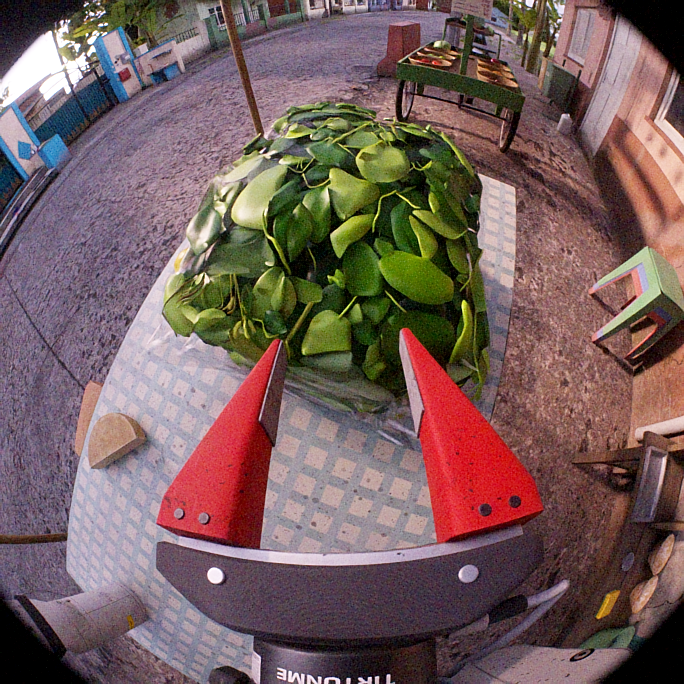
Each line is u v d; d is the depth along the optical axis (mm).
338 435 344
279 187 171
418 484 315
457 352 166
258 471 103
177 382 379
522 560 51
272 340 166
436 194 192
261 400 122
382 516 303
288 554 74
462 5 530
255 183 177
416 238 173
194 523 73
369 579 57
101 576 245
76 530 277
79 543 267
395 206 177
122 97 3835
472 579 51
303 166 203
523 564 50
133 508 307
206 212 180
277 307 163
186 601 250
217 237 162
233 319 161
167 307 156
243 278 172
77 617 97
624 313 847
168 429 354
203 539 77
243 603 51
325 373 170
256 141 210
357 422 348
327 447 339
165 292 158
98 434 322
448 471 84
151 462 335
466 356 175
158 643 199
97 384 695
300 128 215
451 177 187
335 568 60
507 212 466
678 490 366
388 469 325
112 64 2688
